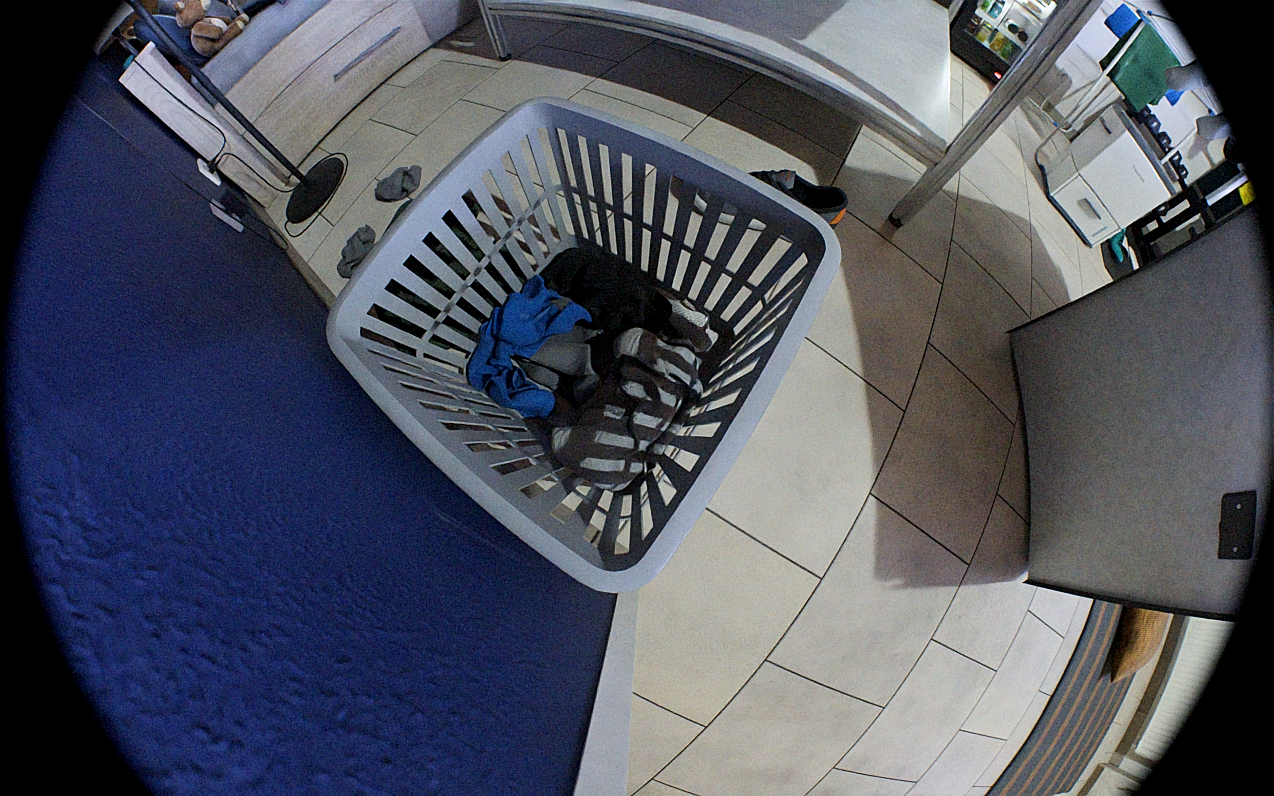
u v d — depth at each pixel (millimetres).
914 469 539
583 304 511
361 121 789
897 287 618
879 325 600
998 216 678
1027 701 368
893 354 587
